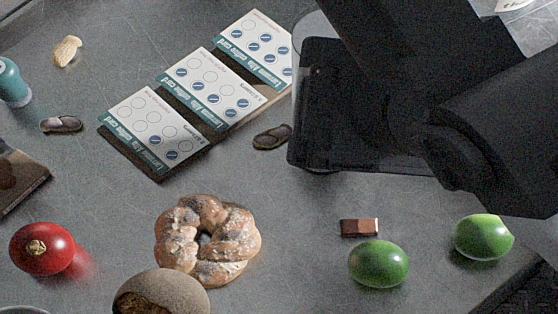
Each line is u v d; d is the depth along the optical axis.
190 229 0.947
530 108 0.447
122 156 1.000
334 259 0.960
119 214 0.979
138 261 0.962
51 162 0.998
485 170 0.454
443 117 0.467
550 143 0.446
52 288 0.954
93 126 1.011
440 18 0.494
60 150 1.003
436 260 0.958
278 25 1.041
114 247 0.967
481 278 0.952
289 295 0.948
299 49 0.746
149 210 0.980
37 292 0.953
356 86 0.616
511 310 1.861
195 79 1.002
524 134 0.444
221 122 0.986
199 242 0.968
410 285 0.950
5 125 1.013
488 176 0.456
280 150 1.000
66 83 1.029
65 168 0.996
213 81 1.001
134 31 1.048
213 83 1.001
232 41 1.017
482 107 0.451
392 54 0.513
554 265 0.493
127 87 1.026
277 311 0.943
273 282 0.953
